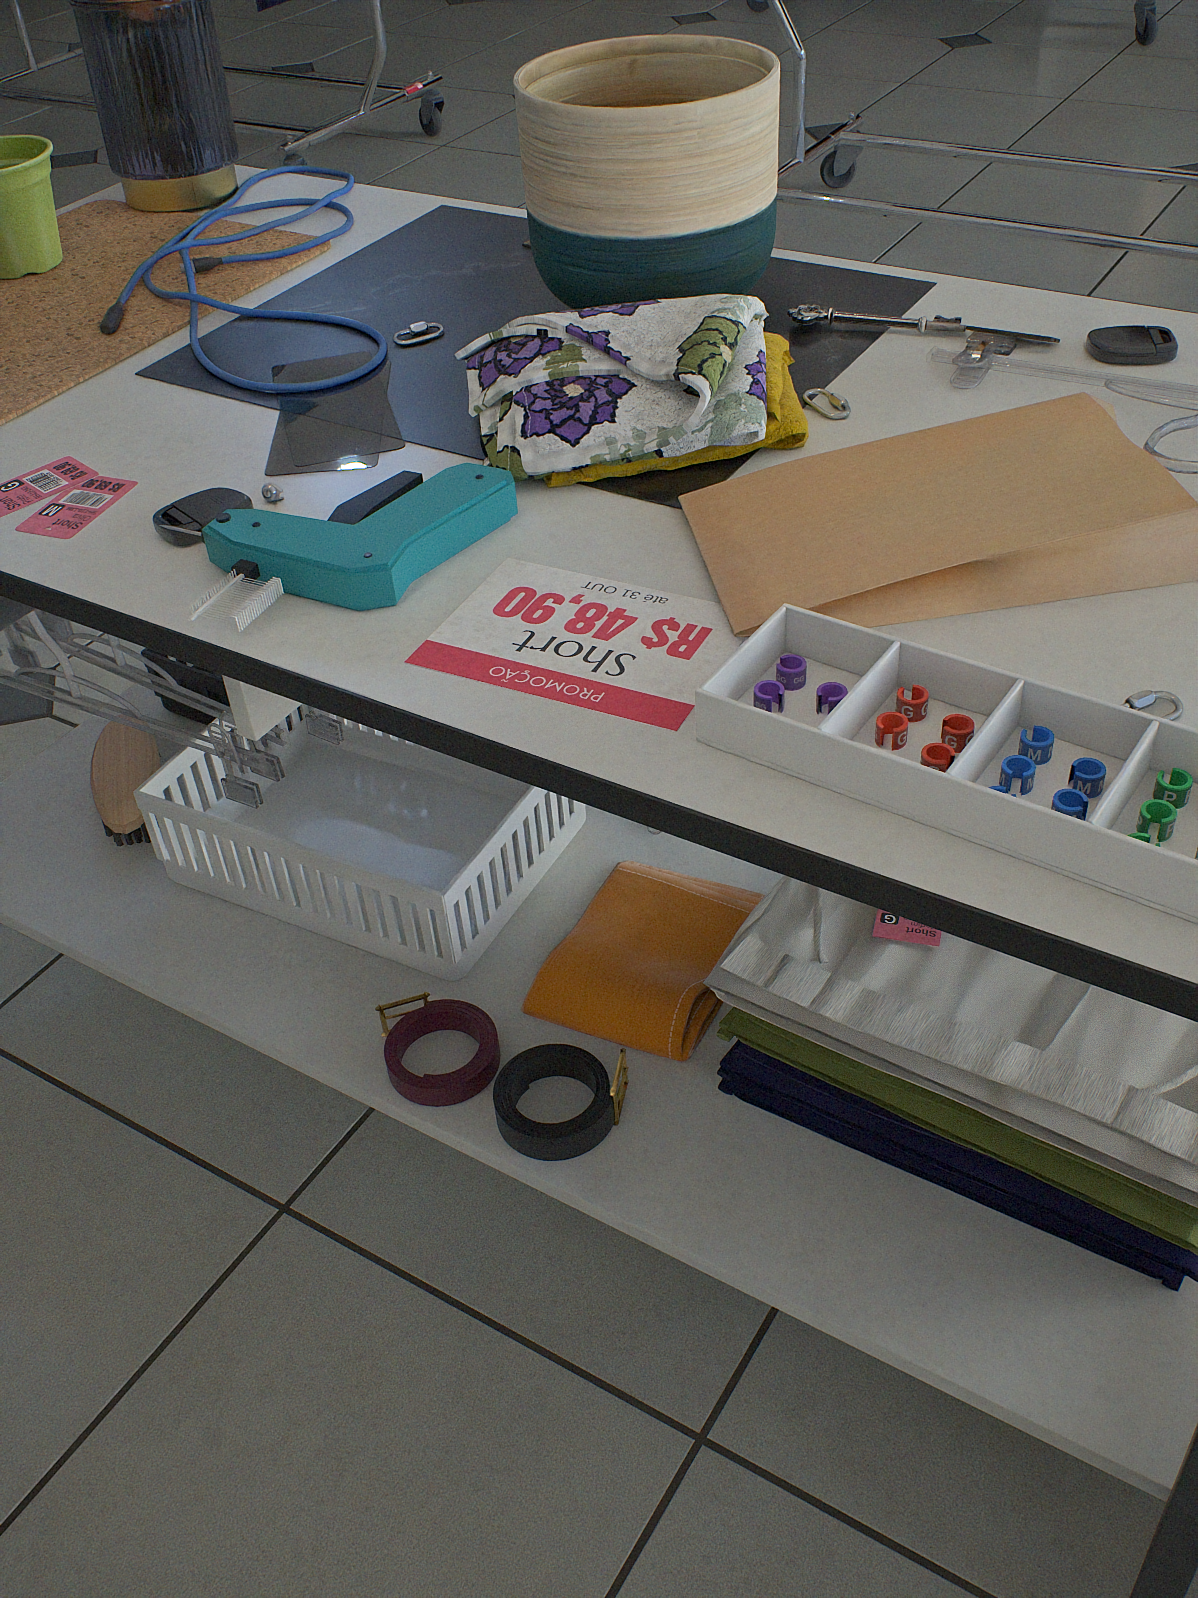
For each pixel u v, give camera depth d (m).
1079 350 0.968
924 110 3.457
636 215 0.945
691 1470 1.073
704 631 0.747
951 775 0.607
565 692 0.715
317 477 0.899
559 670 0.729
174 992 1.187
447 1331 1.168
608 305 0.912
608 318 0.890
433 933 1.147
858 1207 0.998
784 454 0.885
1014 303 1.031
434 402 0.964
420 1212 1.253
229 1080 1.374
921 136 3.315
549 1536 1.043
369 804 1.346
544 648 0.744
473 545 0.827
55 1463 1.107
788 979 0.997
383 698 0.722
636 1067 1.101
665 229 0.951
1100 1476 1.052
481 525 0.824
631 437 0.853
